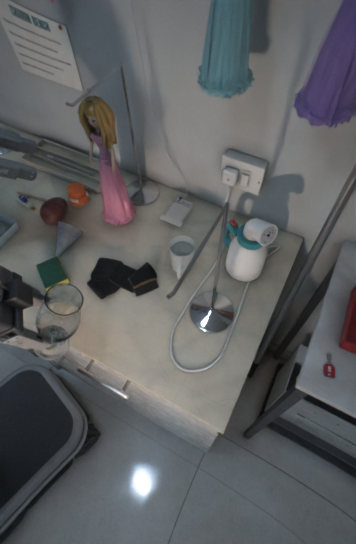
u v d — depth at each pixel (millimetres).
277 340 1530
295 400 789
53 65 915
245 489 1342
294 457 1400
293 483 1354
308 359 714
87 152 1140
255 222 734
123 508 1315
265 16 599
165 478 1363
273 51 631
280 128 739
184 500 1326
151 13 689
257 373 1585
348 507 1324
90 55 836
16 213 1009
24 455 1196
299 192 845
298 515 1305
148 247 938
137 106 885
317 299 1098
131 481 1359
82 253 928
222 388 731
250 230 740
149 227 977
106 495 1336
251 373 1531
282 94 682
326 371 698
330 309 777
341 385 685
